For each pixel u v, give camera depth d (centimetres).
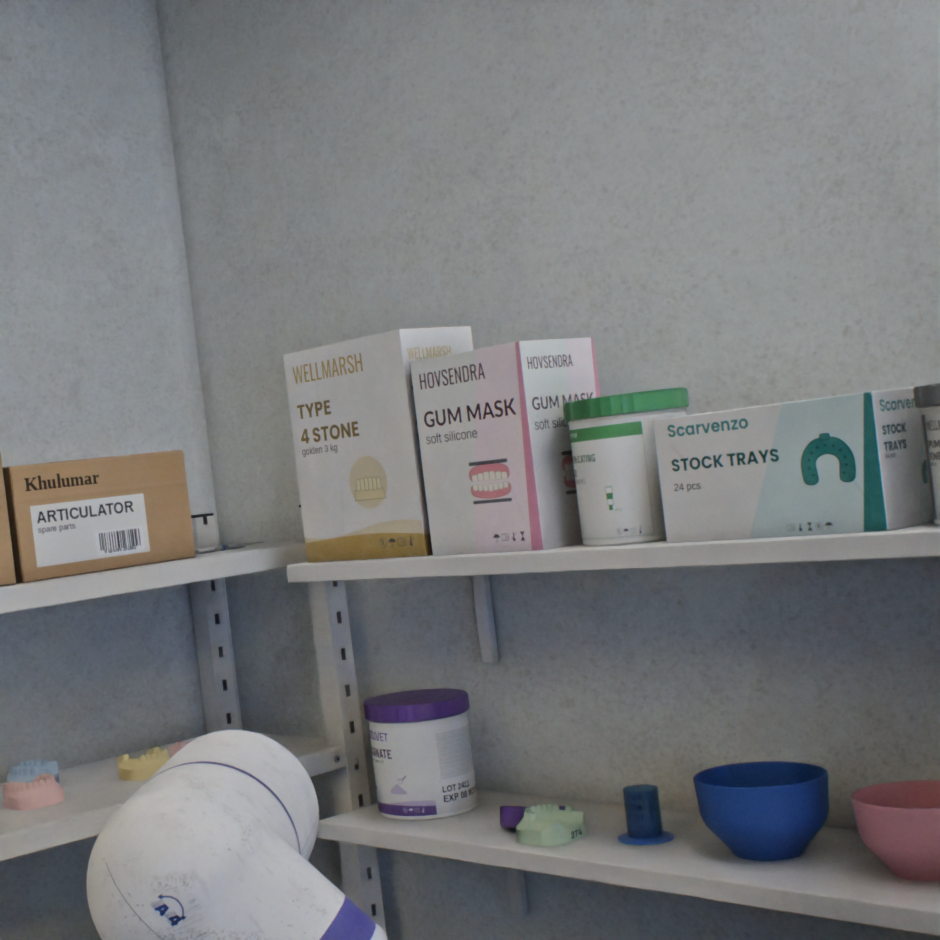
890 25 146.4
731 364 163.3
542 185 180.6
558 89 177.5
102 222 226.5
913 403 134.3
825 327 154.5
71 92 224.7
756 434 139.4
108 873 98.2
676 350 168.5
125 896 96.9
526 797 189.4
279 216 217.6
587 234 176.3
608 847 161.3
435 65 191.9
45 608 216.3
